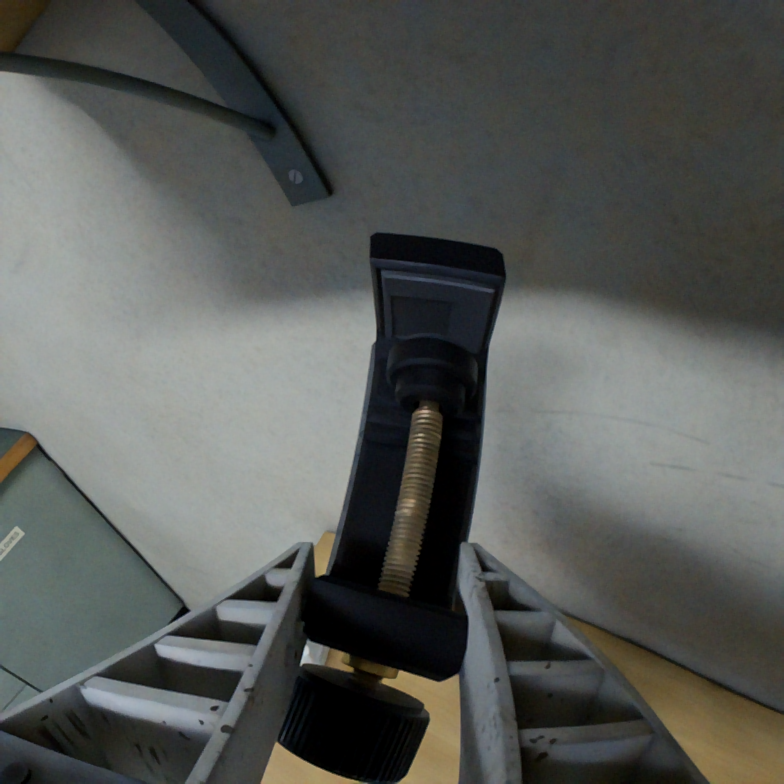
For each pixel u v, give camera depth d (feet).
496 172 0.298
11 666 3.890
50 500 3.667
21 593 3.757
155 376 1.448
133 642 4.464
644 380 0.278
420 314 0.296
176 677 0.264
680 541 0.307
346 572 0.359
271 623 0.248
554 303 0.367
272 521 1.688
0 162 0.982
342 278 0.664
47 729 0.237
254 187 0.629
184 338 1.166
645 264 0.170
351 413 0.926
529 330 0.439
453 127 0.294
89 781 0.173
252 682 0.206
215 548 2.479
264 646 0.230
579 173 0.180
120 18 0.437
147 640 0.265
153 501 2.606
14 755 0.197
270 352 0.971
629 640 0.530
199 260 0.882
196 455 1.718
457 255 0.233
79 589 4.009
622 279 0.225
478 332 0.272
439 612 0.232
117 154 0.751
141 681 0.264
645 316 0.219
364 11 0.218
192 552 2.889
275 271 0.764
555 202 0.251
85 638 4.178
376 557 0.349
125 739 0.241
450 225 0.428
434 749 0.790
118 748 0.249
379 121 0.372
